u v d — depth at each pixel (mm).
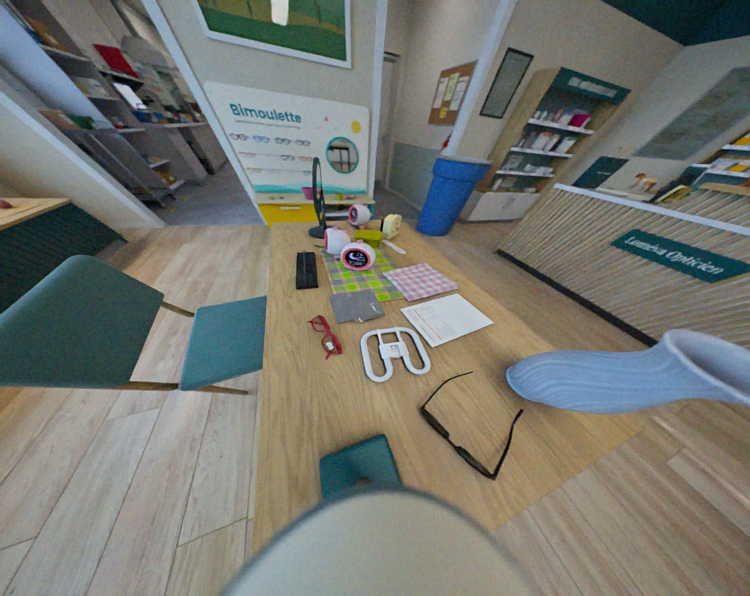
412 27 2328
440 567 55
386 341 388
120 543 542
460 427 284
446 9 1872
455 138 1960
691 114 1841
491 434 281
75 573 502
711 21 1655
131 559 525
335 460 227
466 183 1829
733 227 923
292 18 1114
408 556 57
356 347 371
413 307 463
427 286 531
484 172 1760
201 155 3588
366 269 554
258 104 1361
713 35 1663
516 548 602
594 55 1657
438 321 435
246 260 1655
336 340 358
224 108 1334
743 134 1572
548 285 1810
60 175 1426
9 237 1026
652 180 1345
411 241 766
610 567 591
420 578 52
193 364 549
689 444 877
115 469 649
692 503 723
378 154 3564
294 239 685
